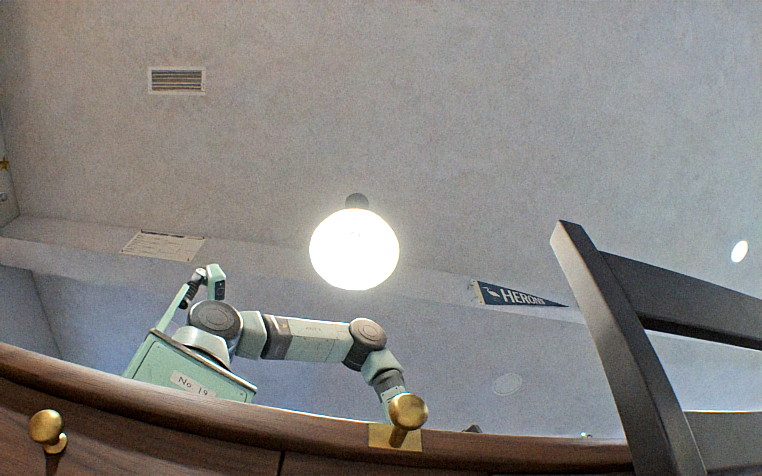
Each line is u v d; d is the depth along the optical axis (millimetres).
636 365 193
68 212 2077
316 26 1447
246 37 1496
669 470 145
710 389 2311
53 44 1525
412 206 1856
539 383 2037
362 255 1619
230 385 638
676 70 1239
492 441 308
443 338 1925
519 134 1587
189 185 1918
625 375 201
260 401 2720
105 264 1907
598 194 1670
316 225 1972
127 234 2025
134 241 1970
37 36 1497
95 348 2652
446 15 1354
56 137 1815
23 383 316
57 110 1728
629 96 1376
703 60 1164
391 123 1649
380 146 1713
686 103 1309
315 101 1632
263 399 2704
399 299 1825
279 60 1544
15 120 1765
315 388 2227
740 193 1461
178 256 1893
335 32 1454
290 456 301
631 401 190
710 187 1499
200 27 1480
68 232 1992
